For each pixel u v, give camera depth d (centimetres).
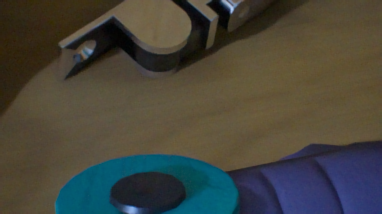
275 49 28.1
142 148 26.0
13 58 27.1
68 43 25.8
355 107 27.4
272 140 26.5
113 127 26.3
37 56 27.2
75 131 26.1
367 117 27.2
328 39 28.5
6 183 25.1
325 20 28.8
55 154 25.7
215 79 27.4
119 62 27.4
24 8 28.0
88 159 25.7
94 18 28.1
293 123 26.9
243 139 26.5
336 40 28.5
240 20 27.7
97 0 28.4
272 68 27.8
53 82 26.8
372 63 28.2
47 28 27.7
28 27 27.7
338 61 28.1
